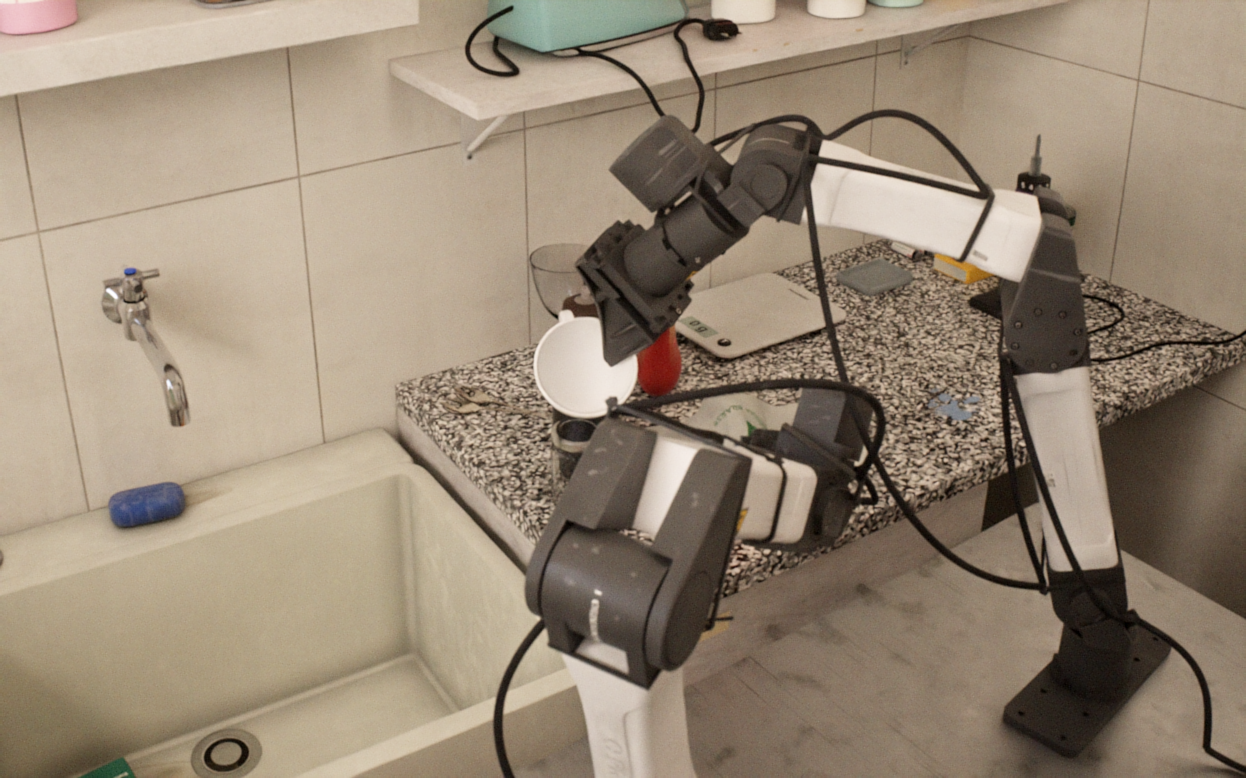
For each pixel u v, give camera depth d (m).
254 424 1.530
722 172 1.059
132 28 1.156
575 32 1.418
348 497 1.479
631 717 0.727
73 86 1.314
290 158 1.451
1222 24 1.524
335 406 1.575
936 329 1.653
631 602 0.677
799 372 1.572
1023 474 1.965
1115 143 1.702
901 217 0.997
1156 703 1.068
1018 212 0.963
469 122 1.541
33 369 1.383
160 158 1.380
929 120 1.916
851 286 1.781
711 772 1.040
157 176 1.385
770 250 1.838
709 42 1.468
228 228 1.441
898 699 1.102
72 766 1.409
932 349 1.604
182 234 1.417
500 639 1.336
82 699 1.391
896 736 1.061
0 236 1.324
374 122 1.486
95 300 1.393
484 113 1.292
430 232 1.564
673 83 1.668
